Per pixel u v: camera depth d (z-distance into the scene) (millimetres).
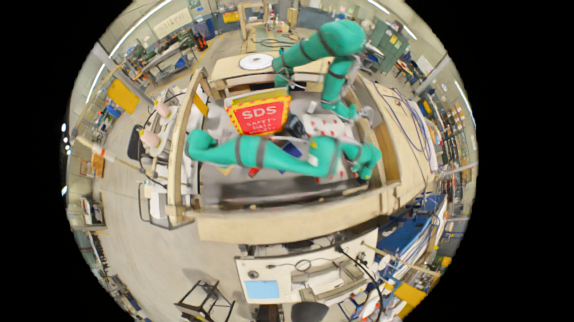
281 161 306
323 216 515
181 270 1081
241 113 468
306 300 308
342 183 632
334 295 285
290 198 624
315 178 644
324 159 271
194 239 1260
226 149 318
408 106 655
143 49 916
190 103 487
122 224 1185
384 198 487
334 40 134
